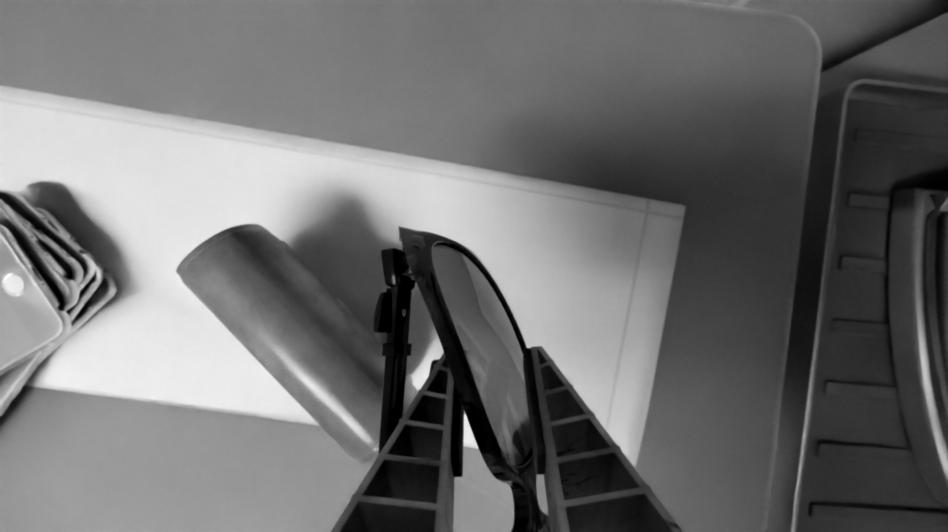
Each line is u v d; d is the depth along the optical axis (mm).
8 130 266
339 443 190
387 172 277
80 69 268
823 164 314
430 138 280
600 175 286
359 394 188
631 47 284
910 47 510
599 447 96
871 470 323
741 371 296
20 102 265
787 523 317
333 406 185
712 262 292
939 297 285
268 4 272
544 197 283
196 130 271
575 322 287
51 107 266
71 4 267
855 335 318
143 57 270
